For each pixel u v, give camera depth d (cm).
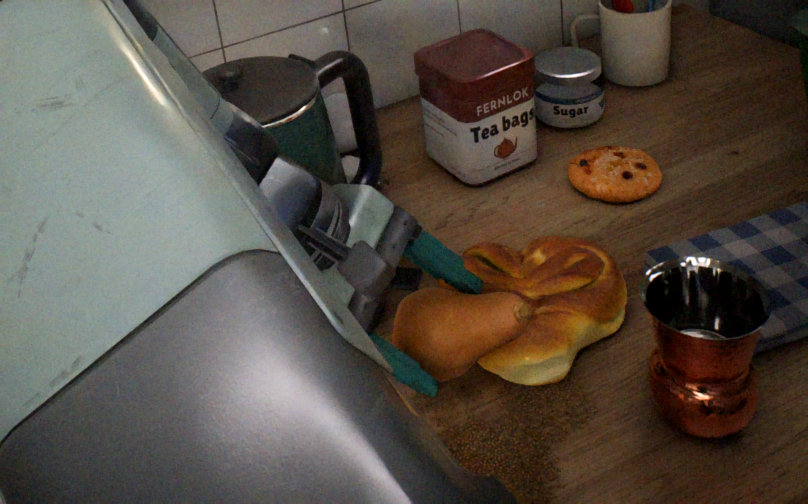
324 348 18.1
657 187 90.0
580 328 71.6
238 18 103.0
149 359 18.5
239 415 17.5
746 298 63.8
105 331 19.0
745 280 63.8
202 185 20.3
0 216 21.0
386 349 63.3
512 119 94.7
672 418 64.0
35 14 23.5
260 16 104.0
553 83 101.6
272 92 73.3
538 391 70.2
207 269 19.1
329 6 106.9
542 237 79.5
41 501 17.8
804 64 88.1
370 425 17.1
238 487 16.9
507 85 92.8
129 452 17.8
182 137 21.2
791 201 86.1
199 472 17.2
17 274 20.2
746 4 123.8
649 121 102.2
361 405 17.3
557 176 95.3
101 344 18.9
